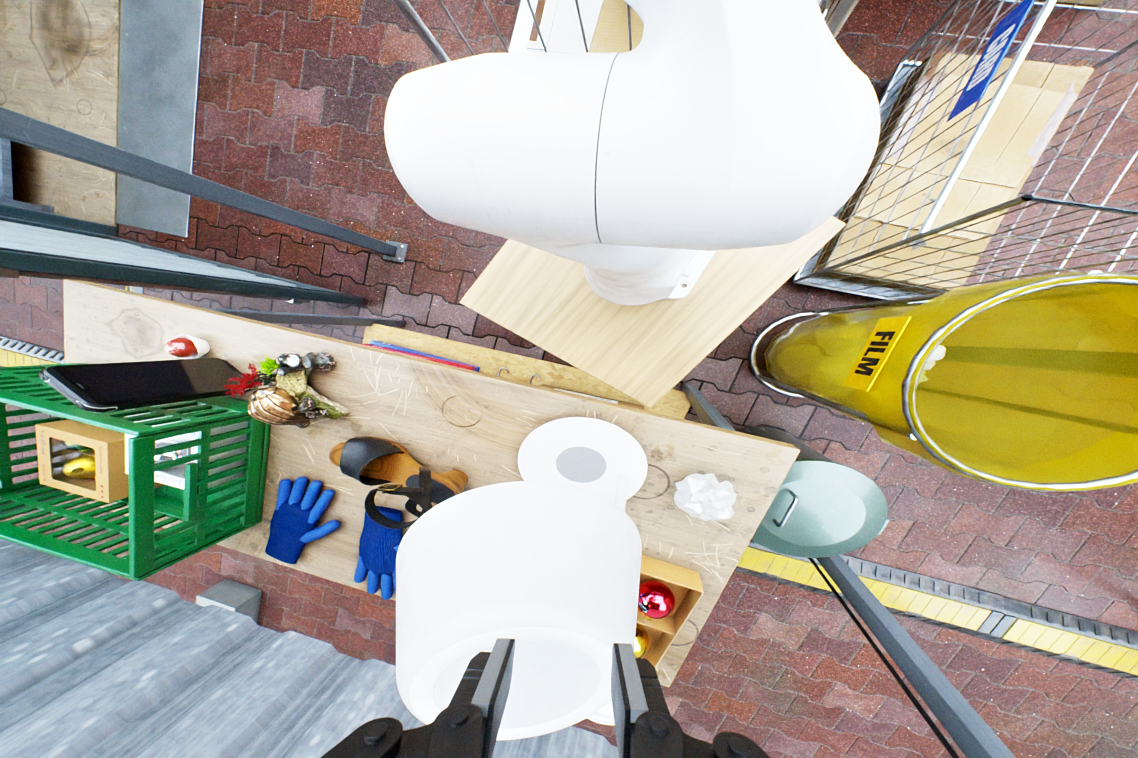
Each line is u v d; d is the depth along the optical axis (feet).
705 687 5.272
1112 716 4.431
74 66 4.842
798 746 5.225
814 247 1.625
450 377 1.842
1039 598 4.291
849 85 0.493
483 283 1.897
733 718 5.299
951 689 2.354
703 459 1.720
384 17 4.149
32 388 1.740
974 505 4.199
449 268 4.621
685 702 5.378
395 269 4.738
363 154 4.500
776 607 4.842
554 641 0.648
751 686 5.146
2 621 1.768
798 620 4.833
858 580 3.399
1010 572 4.284
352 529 2.139
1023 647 4.346
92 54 4.767
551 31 3.420
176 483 1.915
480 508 0.857
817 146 0.511
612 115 0.523
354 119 4.433
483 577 0.698
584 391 4.051
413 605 0.718
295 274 4.981
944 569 4.396
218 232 5.040
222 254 5.099
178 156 4.883
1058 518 4.087
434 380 1.860
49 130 1.950
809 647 4.882
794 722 5.150
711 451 1.706
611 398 4.018
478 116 0.553
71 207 5.298
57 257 2.315
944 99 3.052
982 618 4.293
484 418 1.858
